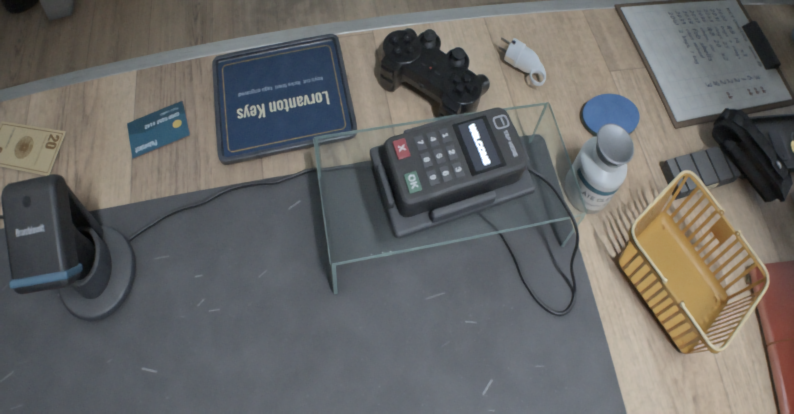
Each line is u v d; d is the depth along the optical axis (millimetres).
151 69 751
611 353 617
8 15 1863
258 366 587
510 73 781
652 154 739
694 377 607
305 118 721
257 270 633
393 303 627
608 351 615
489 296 637
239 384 578
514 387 593
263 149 698
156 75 746
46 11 1814
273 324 608
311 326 610
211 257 636
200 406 564
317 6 1921
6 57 1775
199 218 656
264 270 634
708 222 699
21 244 459
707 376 608
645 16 850
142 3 1899
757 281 592
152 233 644
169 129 707
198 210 660
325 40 777
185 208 657
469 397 587
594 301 640
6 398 544
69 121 708
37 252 461
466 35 806
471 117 587
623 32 836
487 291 639
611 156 613
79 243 546
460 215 574
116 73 746
